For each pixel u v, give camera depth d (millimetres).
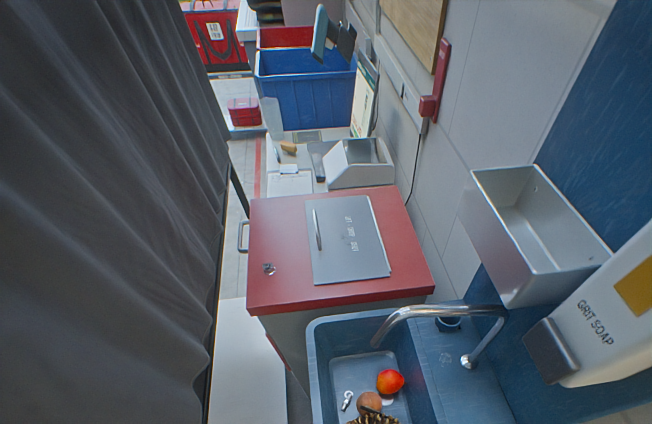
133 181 342
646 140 203
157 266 356
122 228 305
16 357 186
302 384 902
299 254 574
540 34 316
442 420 428
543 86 323
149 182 375
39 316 215
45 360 204
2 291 197
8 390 182
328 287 531
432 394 449
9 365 182
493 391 451
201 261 486
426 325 514
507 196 337
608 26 217
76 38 304
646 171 206
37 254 216
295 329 603
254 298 517
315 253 568
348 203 649
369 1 971
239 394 1171
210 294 544
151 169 406
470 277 564
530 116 349
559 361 228
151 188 376
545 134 331
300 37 1319
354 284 535
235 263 1878
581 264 268
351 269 547
